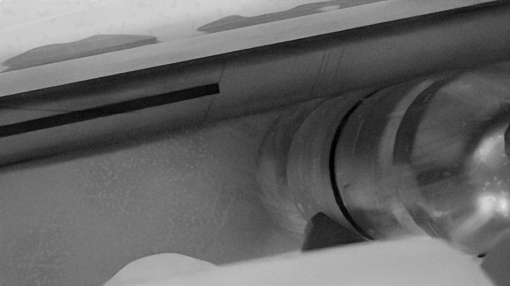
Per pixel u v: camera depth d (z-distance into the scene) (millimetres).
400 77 401
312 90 392
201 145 368
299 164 332
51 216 354
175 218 364
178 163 366
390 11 162
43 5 145
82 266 355
